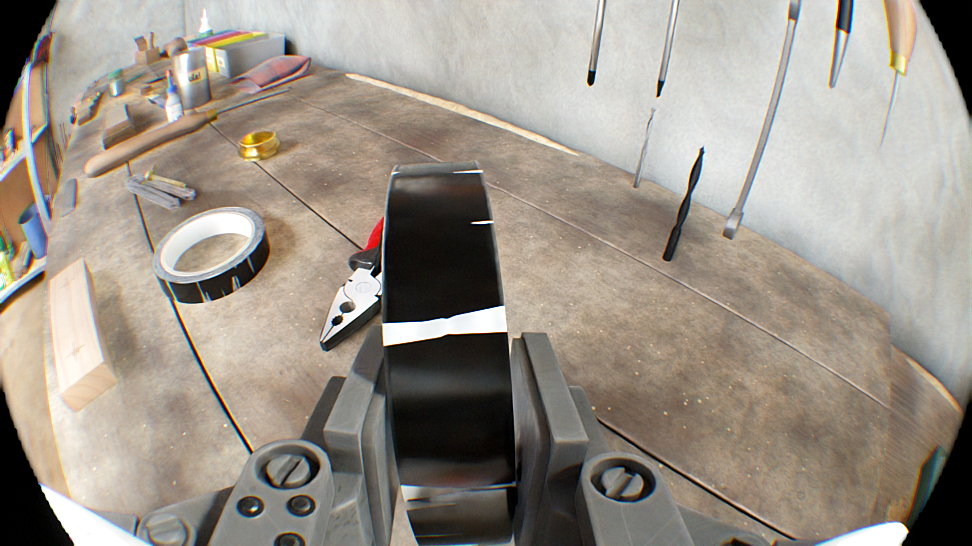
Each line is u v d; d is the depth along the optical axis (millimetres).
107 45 1363
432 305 70
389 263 73
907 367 282
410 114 589
